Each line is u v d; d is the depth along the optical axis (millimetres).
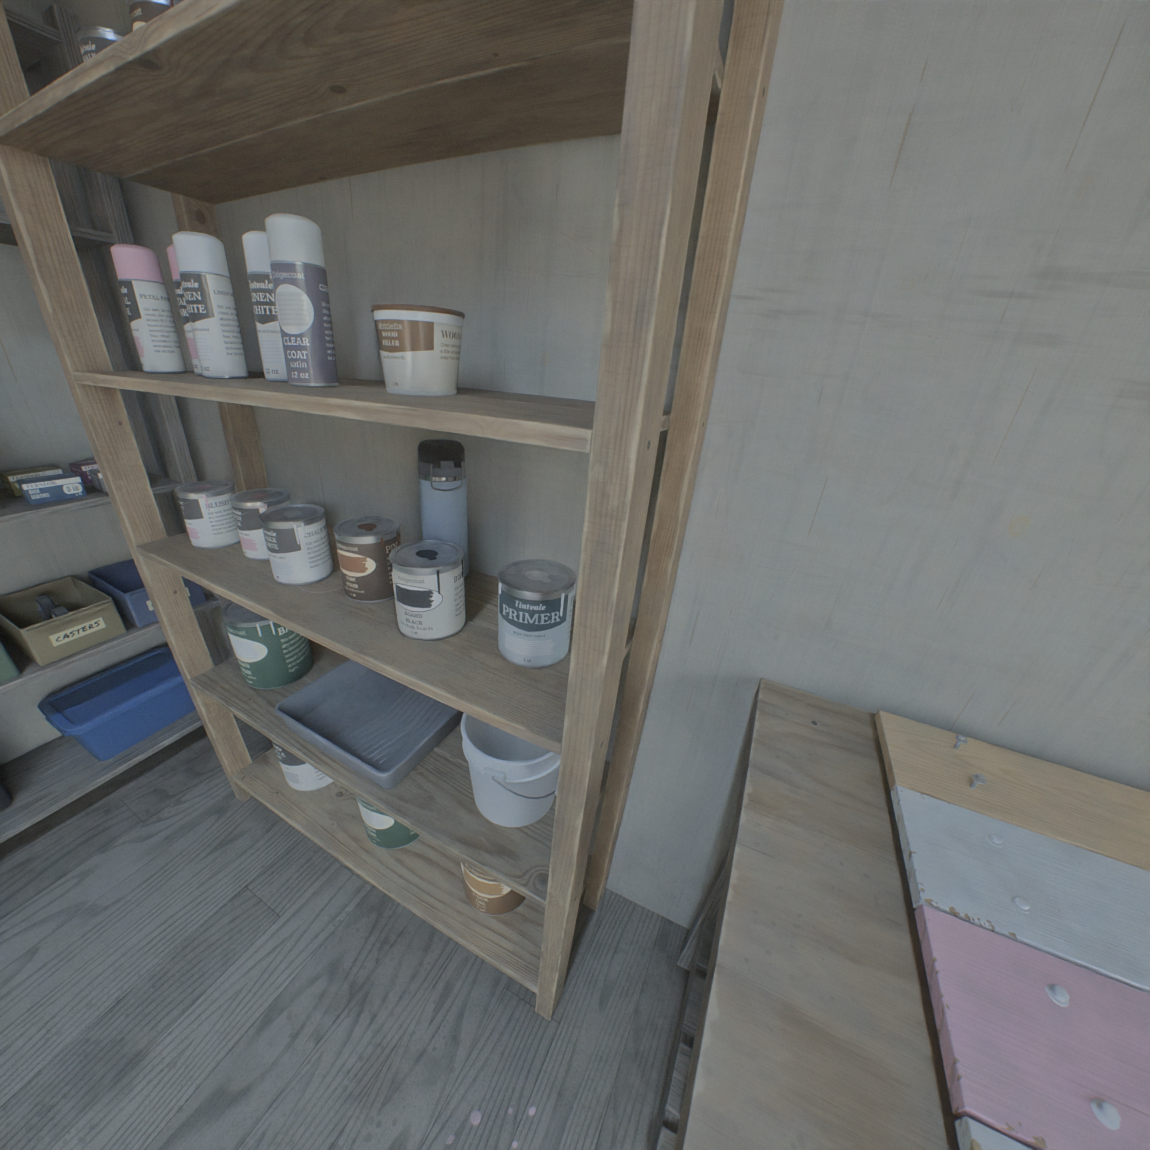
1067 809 450
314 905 1022
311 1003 851
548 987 793
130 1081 713
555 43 356
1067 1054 265
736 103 397
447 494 713
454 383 558
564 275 595
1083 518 449
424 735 878
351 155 593
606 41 349
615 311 296
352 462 925
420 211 646
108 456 782
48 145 567
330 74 412
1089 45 325
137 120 503
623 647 472
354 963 924
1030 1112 240
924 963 326
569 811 536
